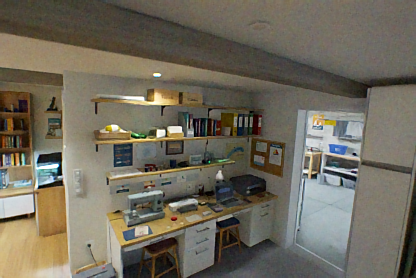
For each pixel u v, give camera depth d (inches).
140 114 96.10
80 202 85.81
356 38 34.56
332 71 60.29
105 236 93.24
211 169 124.28
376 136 68.75
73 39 27.00
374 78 67.17
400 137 63.79
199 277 95.59
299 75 52.76
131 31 28.57
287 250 117.62
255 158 134.43
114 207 94.11
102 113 86.78
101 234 92.14
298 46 40.19
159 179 105.25
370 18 27.43
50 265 98.16
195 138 101.63
